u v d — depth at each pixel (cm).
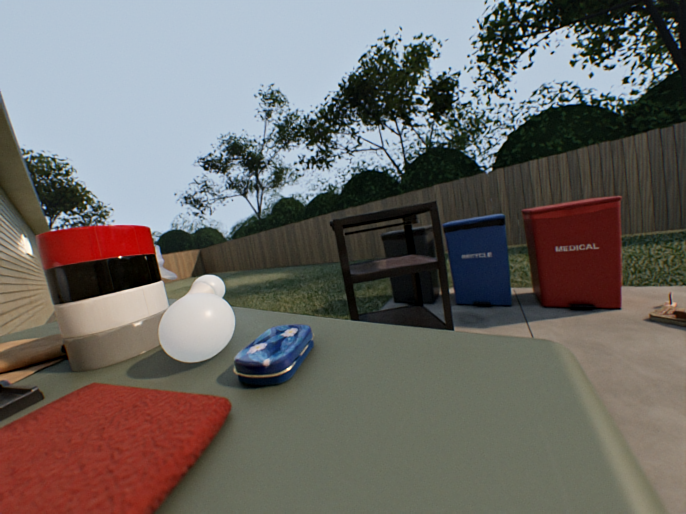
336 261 761.9
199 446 8.8
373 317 182.2
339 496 6.8
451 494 6.3
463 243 205.5
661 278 182.8
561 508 5.4
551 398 8.7
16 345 26.7
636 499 5.2
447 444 7.8
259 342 16.2
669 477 58.4
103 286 20.3
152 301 23.8
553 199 411.6
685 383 85.4
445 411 9.3
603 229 148.8
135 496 6.6
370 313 192.3
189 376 16.0
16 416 13.9
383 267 149.4
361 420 9.7
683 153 308.5
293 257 890.9
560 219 161.8
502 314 181.6
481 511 5.7
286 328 18.0
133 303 22.0
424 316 165.6
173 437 8.9
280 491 7.2
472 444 7.6
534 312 173.7
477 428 8.2
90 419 10.8
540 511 5.4
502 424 8.1
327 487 7.1
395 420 9.3
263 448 9.0
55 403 12.9
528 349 12.1
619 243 145.7
